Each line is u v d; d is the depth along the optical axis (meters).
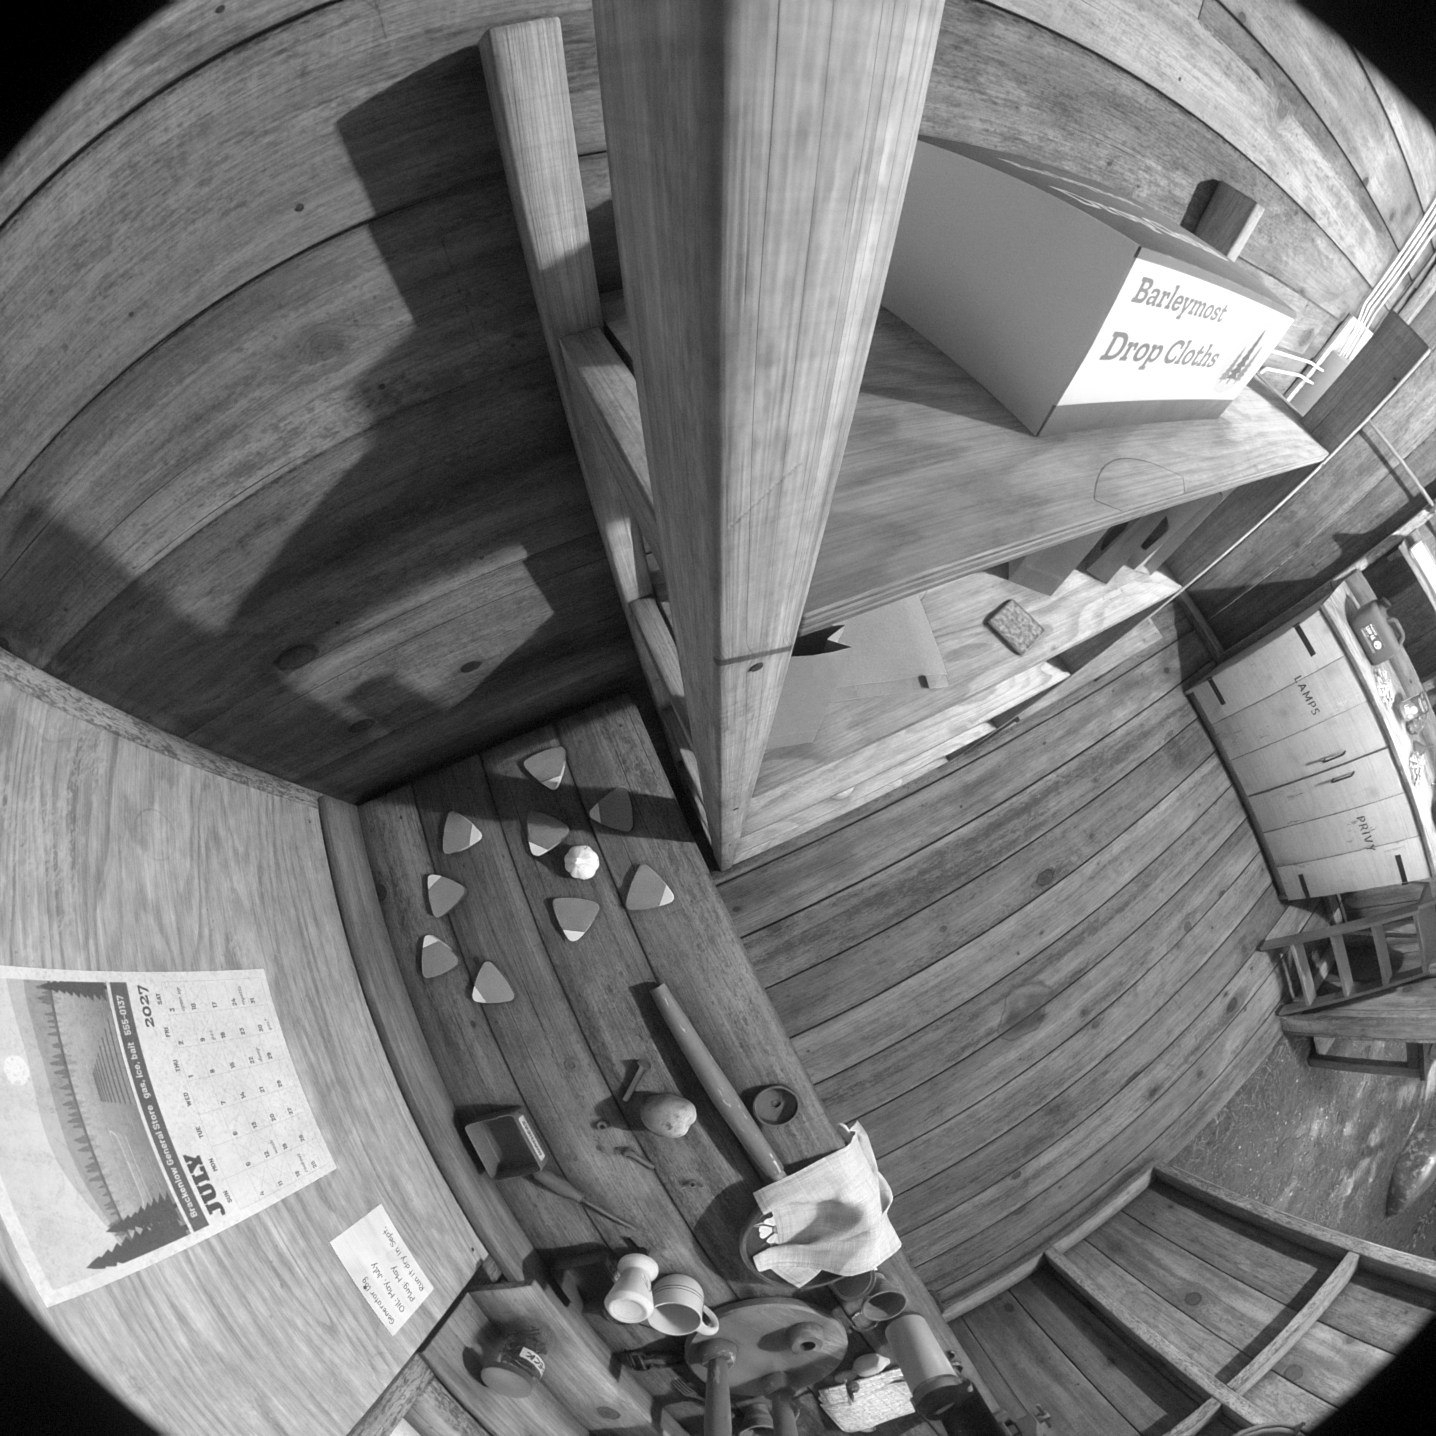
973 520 0.231
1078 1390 0.441
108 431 0.172
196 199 0.096
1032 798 1.788
